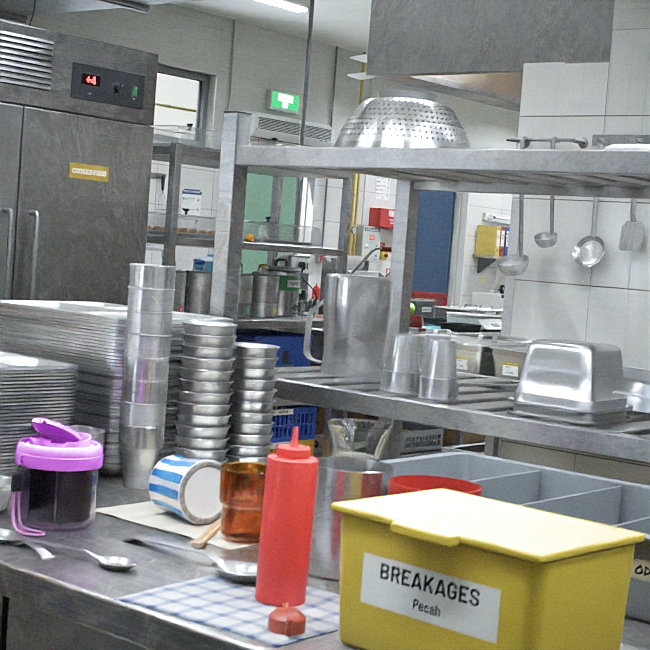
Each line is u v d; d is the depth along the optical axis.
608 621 1.234
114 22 9.477
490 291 13.578
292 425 6.396
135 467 2.008
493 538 1.184
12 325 2.227
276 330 6.882
